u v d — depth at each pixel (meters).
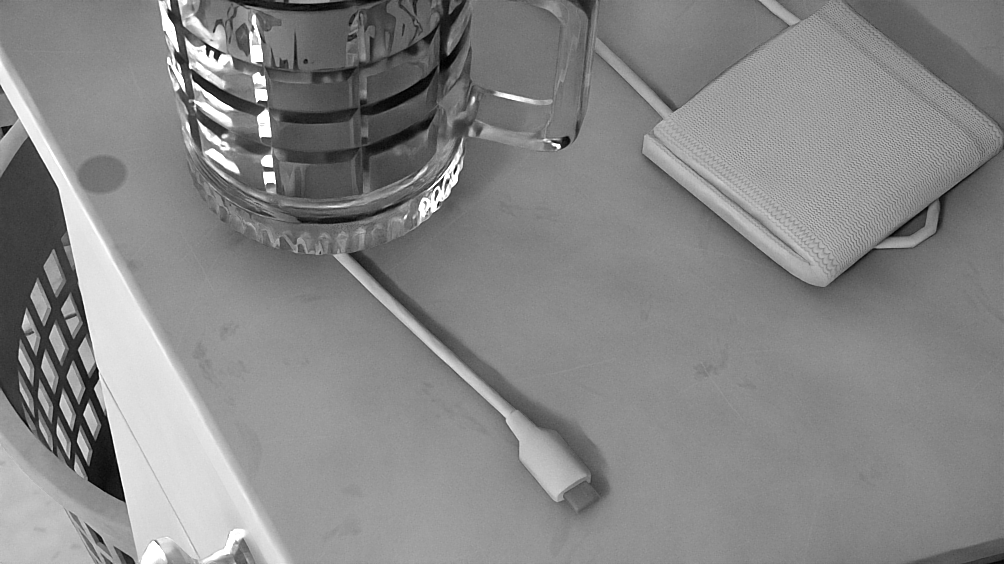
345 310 0.643
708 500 0.610
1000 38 0.706
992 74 0.698
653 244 0.658
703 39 0.704
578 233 0.660
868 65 0.675
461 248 0.656
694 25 0.707
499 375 0.631
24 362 1.614
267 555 0.613
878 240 0.646
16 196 1.360
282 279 0.648
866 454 0.619
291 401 0.625
